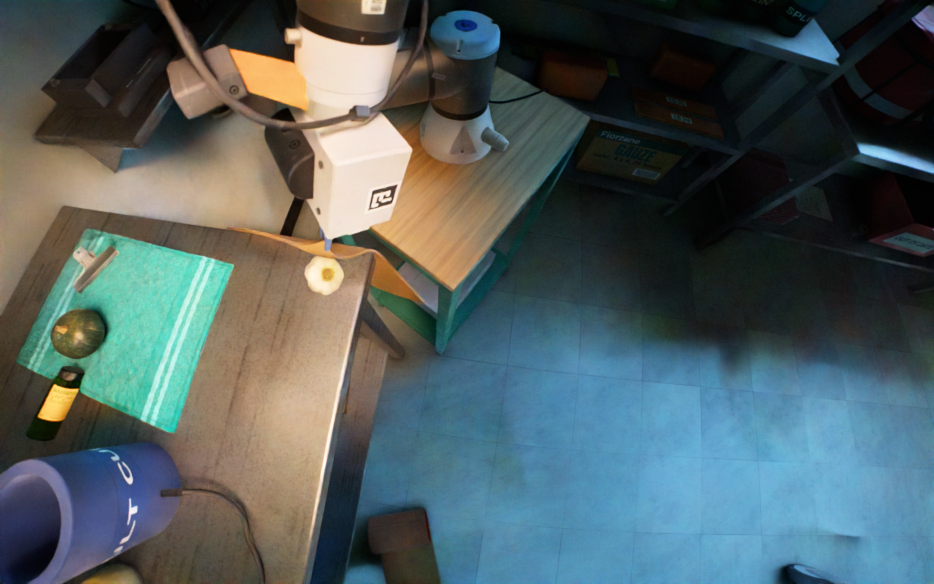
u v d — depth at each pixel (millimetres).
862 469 1049
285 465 338
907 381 1183
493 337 1291
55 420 320
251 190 1076
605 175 1415
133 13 515
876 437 1095
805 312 1322
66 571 189
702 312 1325
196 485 324
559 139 548
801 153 1377
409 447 1139
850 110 754
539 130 554
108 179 552
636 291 1361
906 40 608
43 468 210
